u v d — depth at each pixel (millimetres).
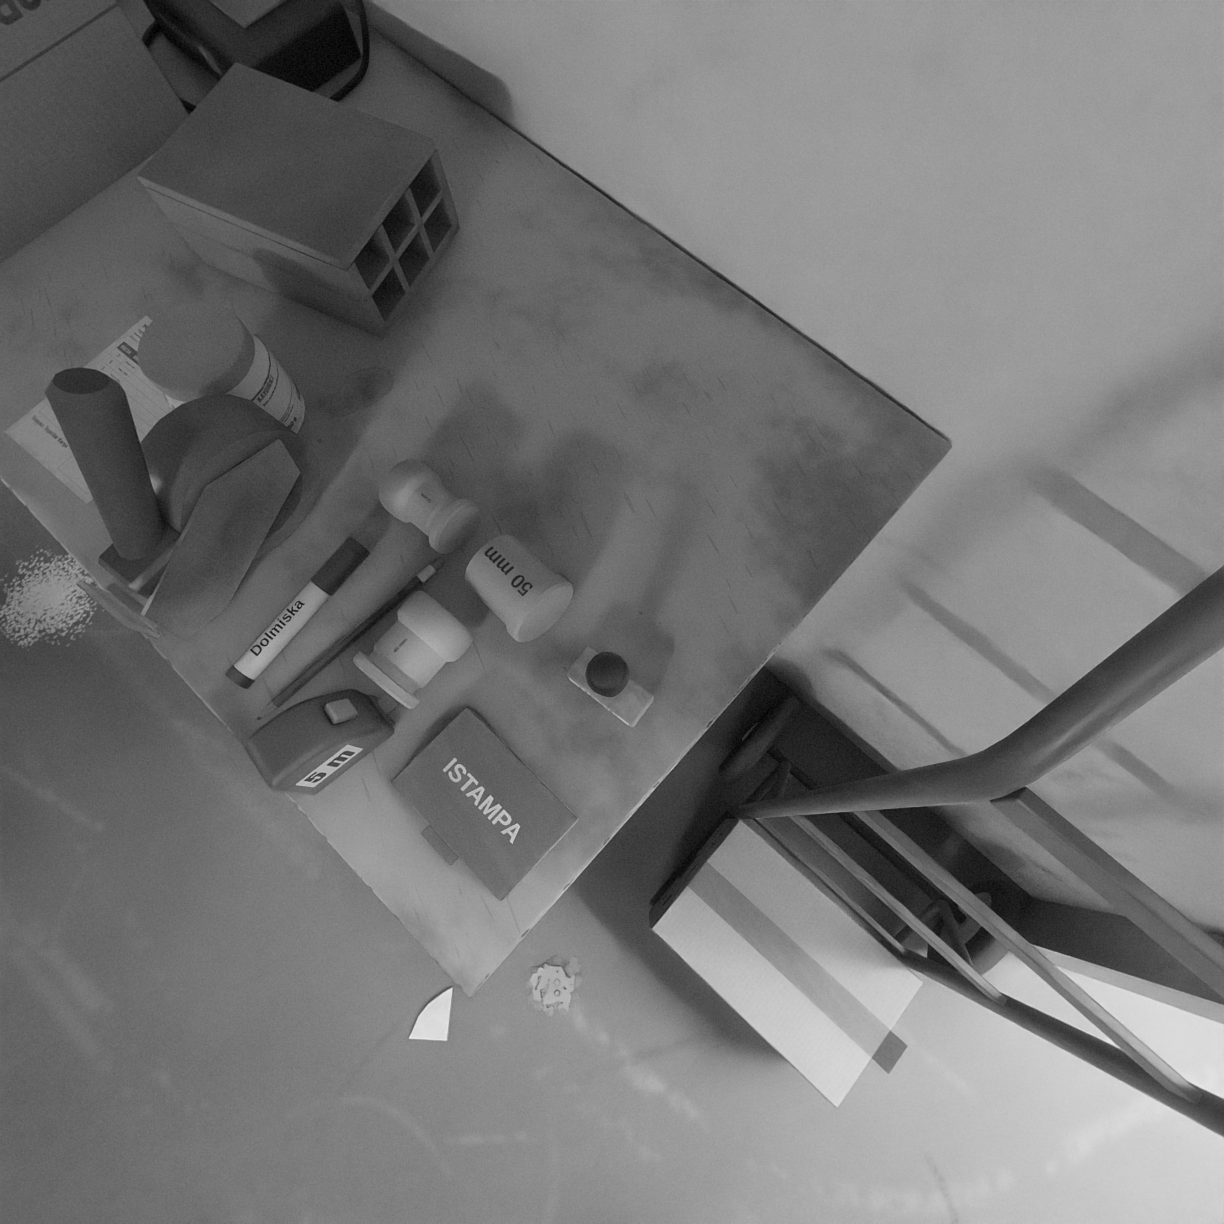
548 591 458
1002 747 338
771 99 443
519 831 449
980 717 867
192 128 541
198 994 1205
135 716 1351
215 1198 1119
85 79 578
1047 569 582
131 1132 1147
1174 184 328
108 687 1369
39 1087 1169
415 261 594
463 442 553
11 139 567
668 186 567
